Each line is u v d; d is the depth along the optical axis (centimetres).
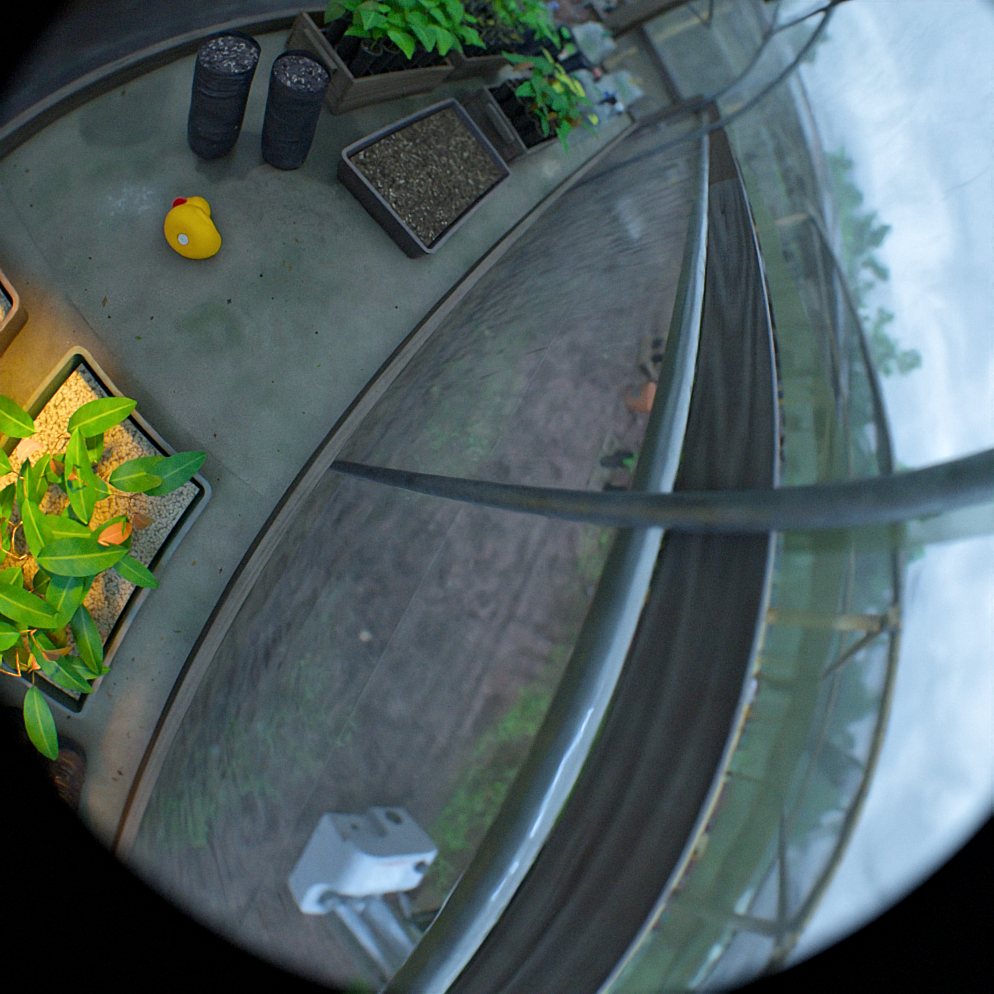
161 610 25.7
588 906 7.3
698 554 21.5
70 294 19.9
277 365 43.2
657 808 11.0
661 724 14.8
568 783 18.0
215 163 34.0
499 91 68.4
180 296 32.4
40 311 16.6
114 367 25.3
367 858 57.0
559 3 258.9
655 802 11.4
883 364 2481.4
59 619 10.7
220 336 37.0
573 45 124.1
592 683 22.3
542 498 30.1
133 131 22.8
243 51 22.6
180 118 28.2
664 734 14.3
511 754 157.6
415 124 57.8
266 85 38.1
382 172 52.3
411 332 60.7
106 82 15.7
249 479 38.6
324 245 49.0
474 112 73.0
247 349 40.0
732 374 30.4
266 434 41.1
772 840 156.9
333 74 41.5
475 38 47.6
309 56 29.2
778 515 16.8
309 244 47.0
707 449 26.9
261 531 38.3
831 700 198.6
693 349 44.6
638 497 24.5
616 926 5.8
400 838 75.9
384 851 64.0
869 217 2165.8
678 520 21.6
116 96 18.7
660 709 15.5
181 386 32.7
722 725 13.0
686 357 42.9
